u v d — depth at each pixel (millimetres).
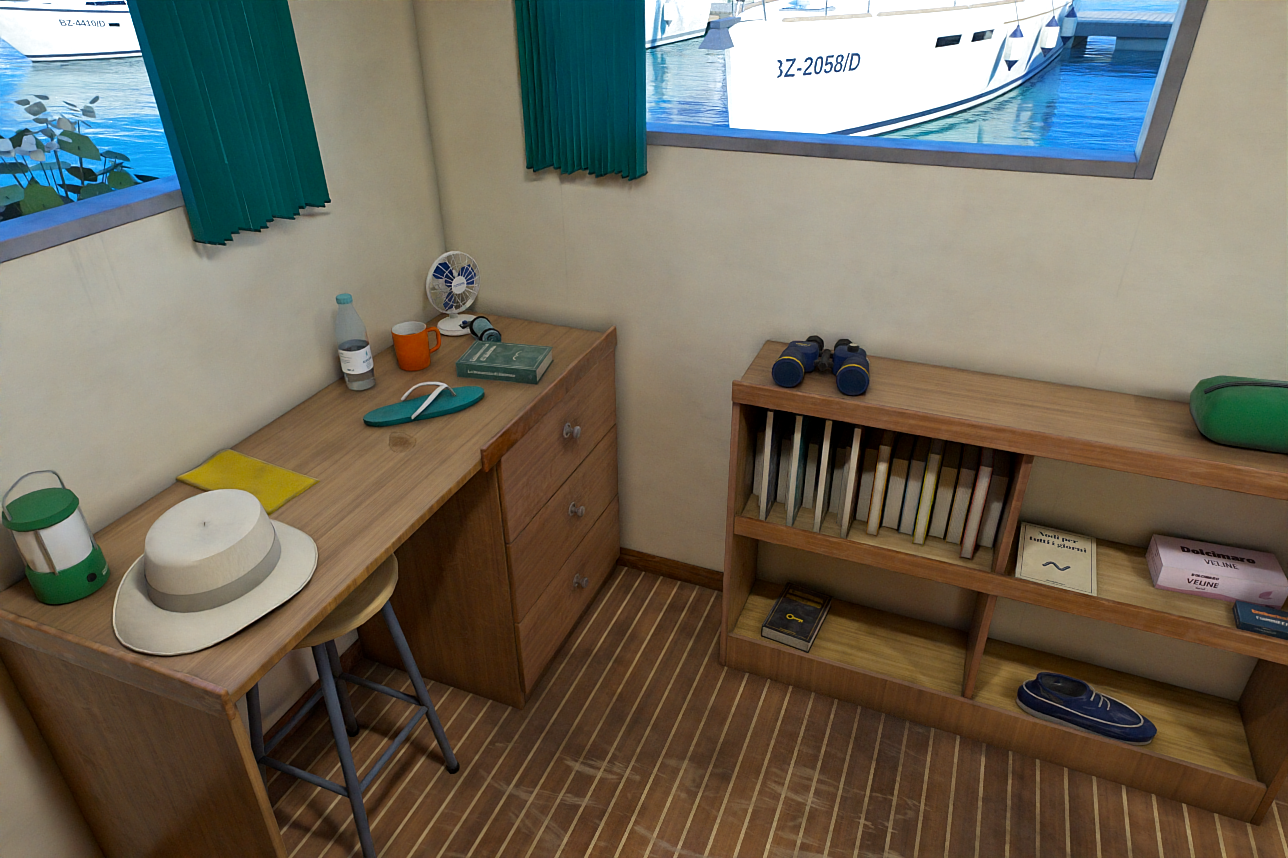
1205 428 1557
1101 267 1664
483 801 1865
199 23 1421
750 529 1949
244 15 1487
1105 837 1785
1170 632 1676
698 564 2424
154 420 1523
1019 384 1793
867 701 2060
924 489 1839
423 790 1891
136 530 1460
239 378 1681
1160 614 1667
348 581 1338
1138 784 1874
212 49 1440
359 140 1869
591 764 1941
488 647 2010
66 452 1386
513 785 1897
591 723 2040
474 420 1769
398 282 2081
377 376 1948
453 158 2100
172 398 1548
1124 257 1641
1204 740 1896
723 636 2142
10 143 1341
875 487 1878
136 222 1423
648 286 2060
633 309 2107
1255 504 1767
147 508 1514
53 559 1269
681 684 2140
